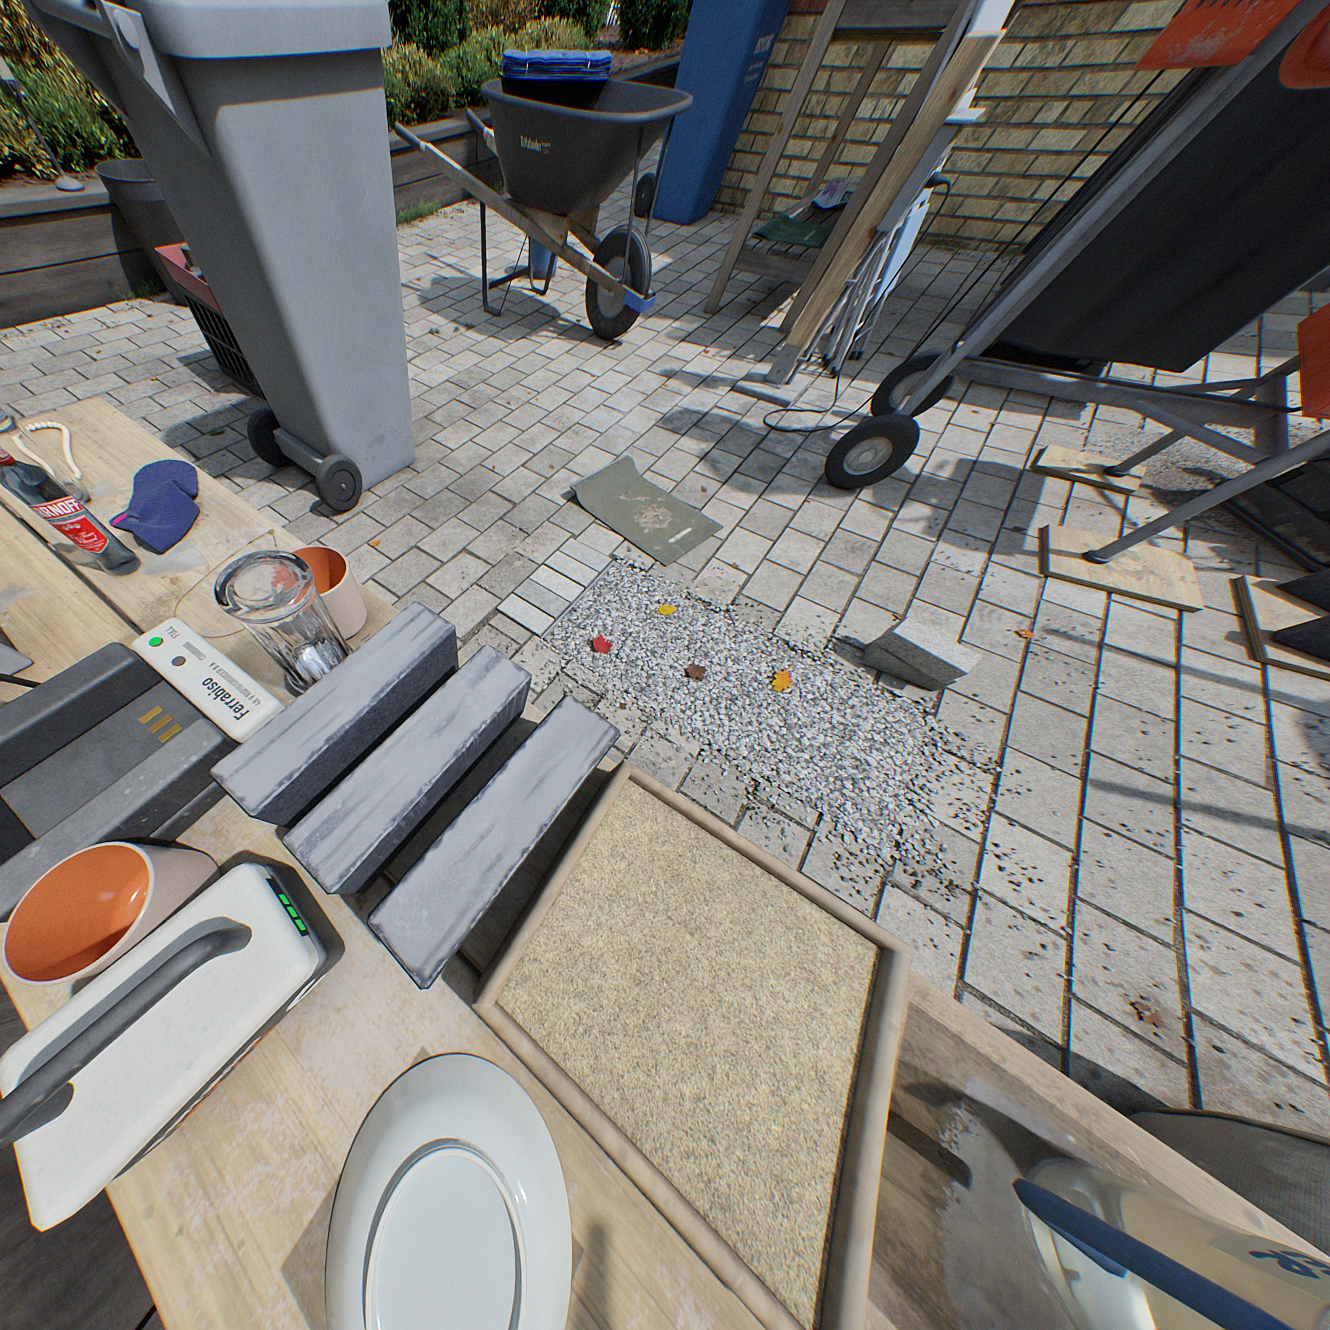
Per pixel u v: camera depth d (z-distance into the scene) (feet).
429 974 0.749
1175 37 3.344
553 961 0.882
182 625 1.230
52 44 8.200
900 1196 0.822
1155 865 3.148
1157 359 5.669
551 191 6.359
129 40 2.434
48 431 2.048
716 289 7.885
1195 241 5.228
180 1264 0.764
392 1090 0.854
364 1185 0.756
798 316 7.499
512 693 1.059
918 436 4.720
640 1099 0.781
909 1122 0.870
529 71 6.362
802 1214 0.724
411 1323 0.677
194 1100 0.758
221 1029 0.705
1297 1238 0.836
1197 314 5.430
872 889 3.000
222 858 1.085
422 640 1.135
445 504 5.174
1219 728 3.715
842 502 5.268
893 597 4.452
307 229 3.299
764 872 0.982
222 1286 0.752
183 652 1.174
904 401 5.603
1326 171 4.763
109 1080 0.676
